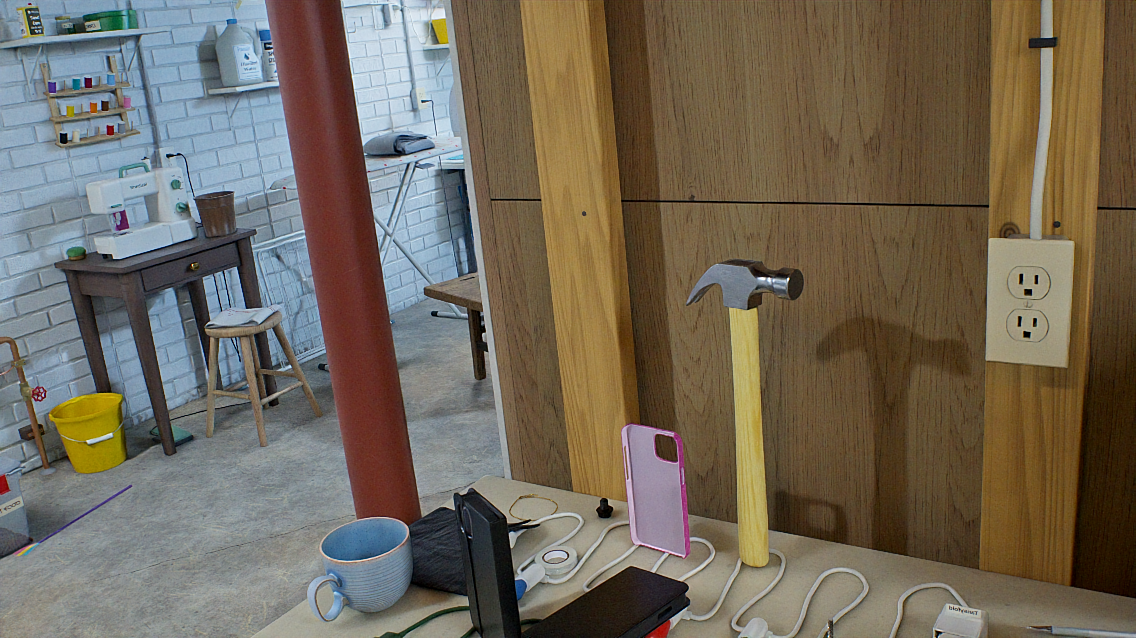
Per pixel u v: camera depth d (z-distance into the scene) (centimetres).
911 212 101.2
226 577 282.3
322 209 122.9
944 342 103.4
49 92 363.7
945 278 101.4
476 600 96.3
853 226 105.0
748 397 99.5
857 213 104.3
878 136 100.7
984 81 93.7
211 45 426.6
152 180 377.3
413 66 532.0
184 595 274.7
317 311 490.7
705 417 122.2
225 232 389.6
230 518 318.6
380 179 520.9
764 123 106.9
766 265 111.7
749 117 107.6
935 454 107.6
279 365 470.0
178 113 415.6
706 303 117.4
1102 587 101.8
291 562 287.2
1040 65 84.6
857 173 103.1
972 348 102.0
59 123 370.4
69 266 367.7
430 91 549.0
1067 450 93.1
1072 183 86.1
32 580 290.7
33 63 361.4
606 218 113.4
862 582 100.6
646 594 95.8
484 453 348.4
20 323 365.1
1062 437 93.0
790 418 115.9
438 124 556.2
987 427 96.7
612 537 114.9
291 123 120.9
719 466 123.2
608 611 93.6
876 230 103.8
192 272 378.0
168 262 368.8
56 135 370.5
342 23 120.4
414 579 109.4
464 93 127.3
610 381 119.8
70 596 279.7
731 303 97.5
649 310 121.9
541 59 111.6
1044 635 89.1
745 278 95.4
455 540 117.0
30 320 368.3
